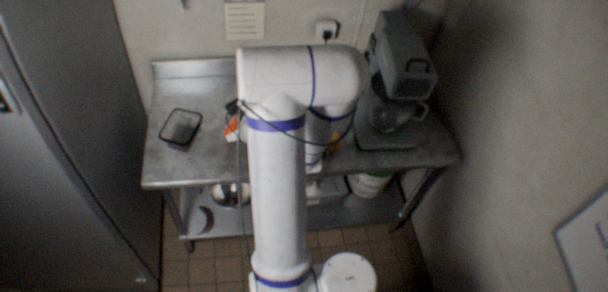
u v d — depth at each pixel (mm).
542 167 1189
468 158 1652
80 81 1088
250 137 822
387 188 2288
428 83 1351
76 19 1046
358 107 1725
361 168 1569
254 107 778
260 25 1649
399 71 1318
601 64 900
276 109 769
